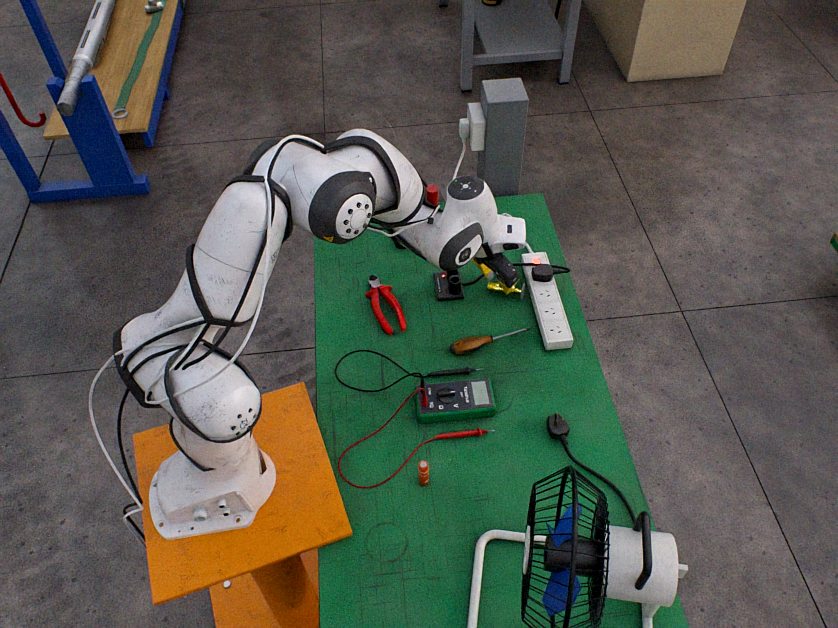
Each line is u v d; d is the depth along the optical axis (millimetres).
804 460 2218
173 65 3811
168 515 1205
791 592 1958
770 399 2366
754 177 3109
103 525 2127
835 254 2795
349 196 962
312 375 2468
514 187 1897
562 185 3101
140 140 3379
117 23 3797
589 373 1479
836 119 3373
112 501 2176
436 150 3281
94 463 2263
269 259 977
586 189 3080
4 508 2169
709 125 3363
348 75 3711
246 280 964
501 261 1481
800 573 1992
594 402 1432
